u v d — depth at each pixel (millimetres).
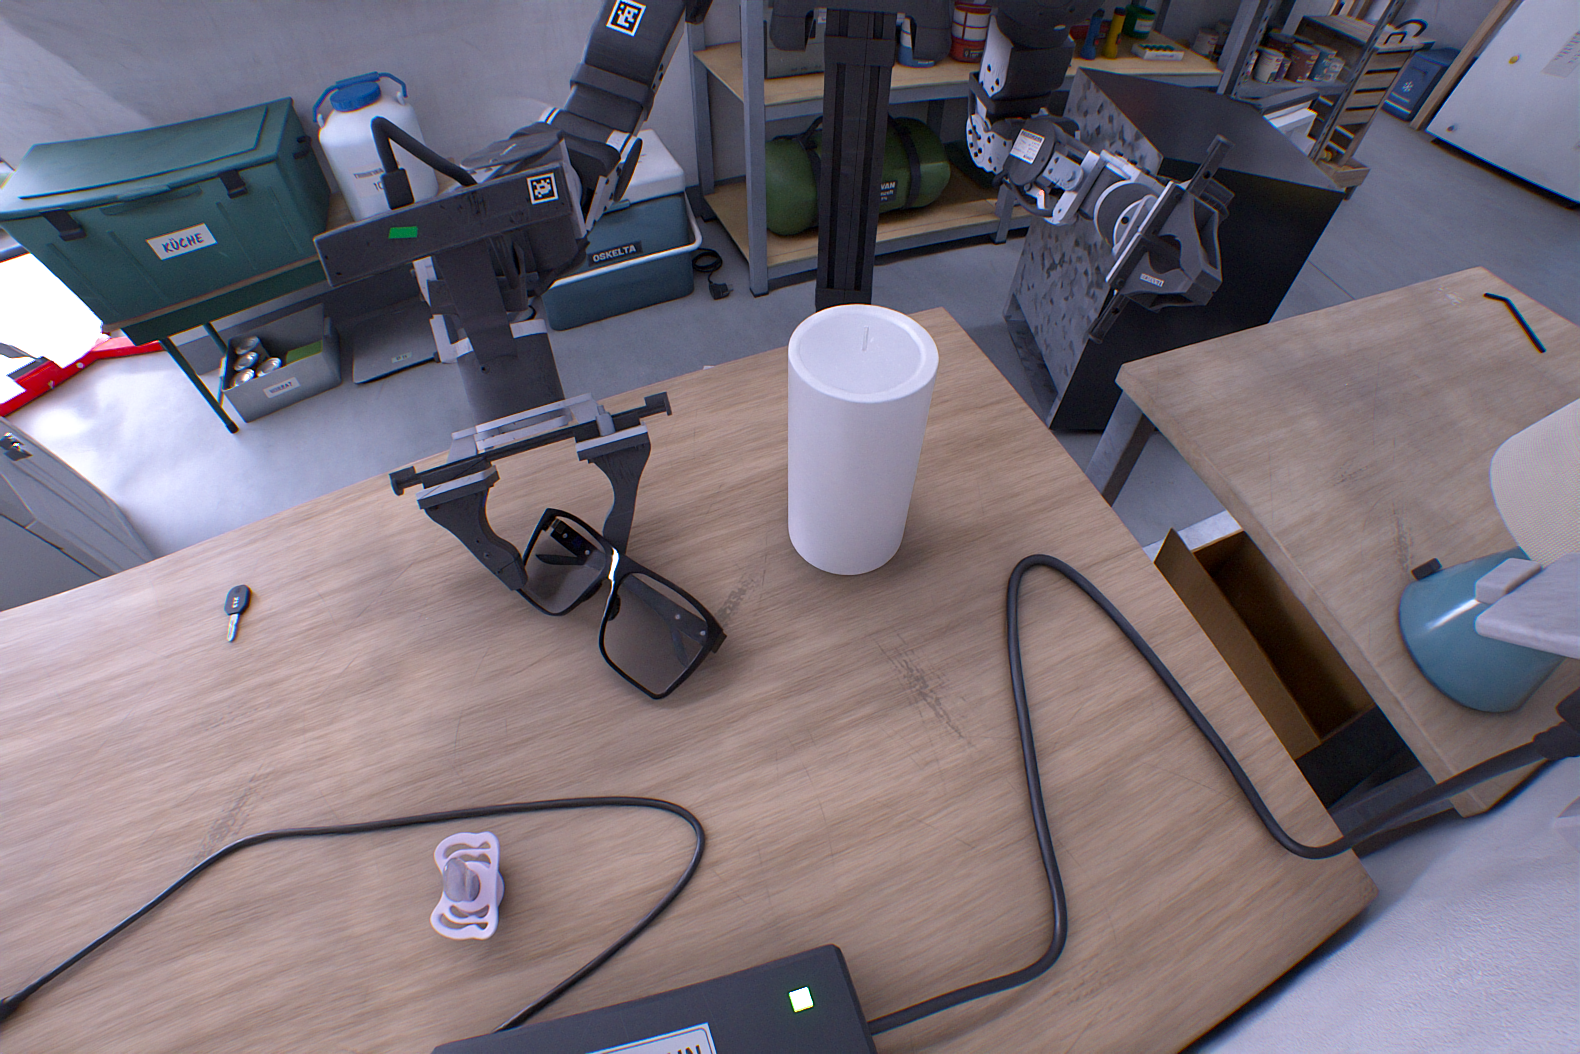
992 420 552
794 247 2041
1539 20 2762
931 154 1993
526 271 449
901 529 461
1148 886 361
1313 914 347
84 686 401
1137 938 345
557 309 1901
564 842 370
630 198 1735
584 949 339
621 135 533
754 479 512
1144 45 2003
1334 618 462
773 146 1887
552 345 1932
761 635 444
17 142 1322
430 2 1461
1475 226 2718
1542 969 214
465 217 309
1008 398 566
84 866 339
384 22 1449
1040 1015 324
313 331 1919
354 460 1691
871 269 764
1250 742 407
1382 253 2485
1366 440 562
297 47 1406
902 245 2121
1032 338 1870
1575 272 2526
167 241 1286
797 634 445
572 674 426
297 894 341
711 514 495
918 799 389
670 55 550
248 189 1293
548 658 431
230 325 1830
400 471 407
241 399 1706
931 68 1771
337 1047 300
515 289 381
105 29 1252
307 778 379
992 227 2199
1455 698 415
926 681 430
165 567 457
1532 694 424
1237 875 362
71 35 1242
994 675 432
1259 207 1233
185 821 357
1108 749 406
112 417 1789
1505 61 2888
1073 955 341
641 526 488
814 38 1628
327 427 1757
